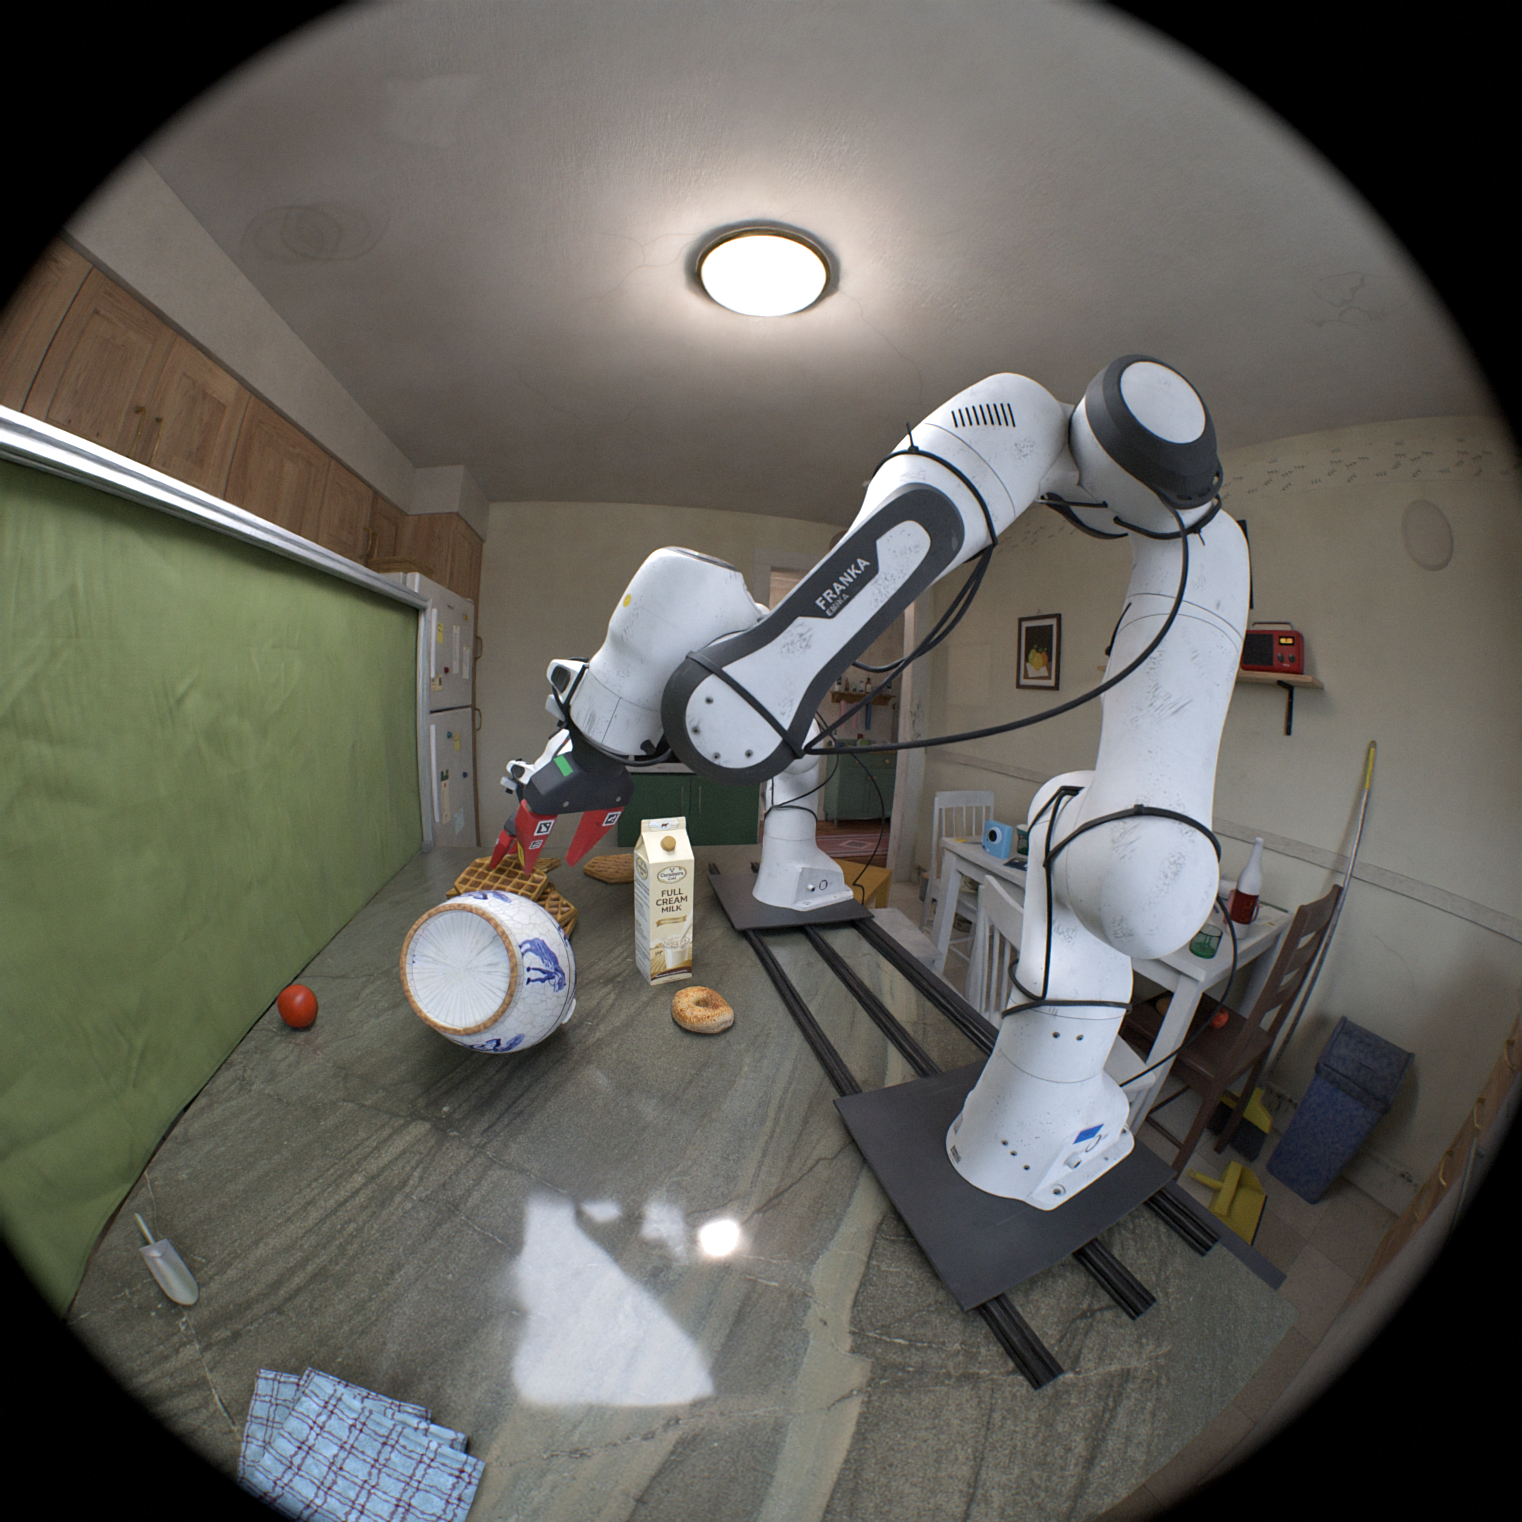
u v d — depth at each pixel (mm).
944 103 298
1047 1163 322
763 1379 201
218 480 762
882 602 313
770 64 272
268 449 933
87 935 219
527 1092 518
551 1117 484
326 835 799
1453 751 395
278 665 622
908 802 3547
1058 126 251
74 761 222
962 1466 91
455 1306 228
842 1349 225
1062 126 246
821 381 1476
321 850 775
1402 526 452
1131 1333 154
